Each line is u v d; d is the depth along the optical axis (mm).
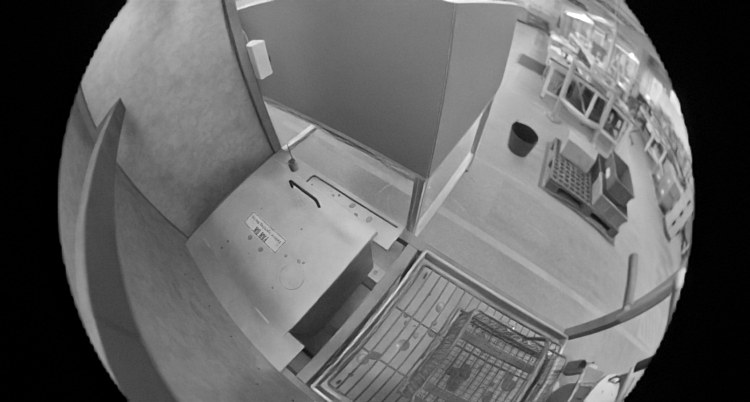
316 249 709
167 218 690
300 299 623
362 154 2107
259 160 1020
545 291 1356
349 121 918
